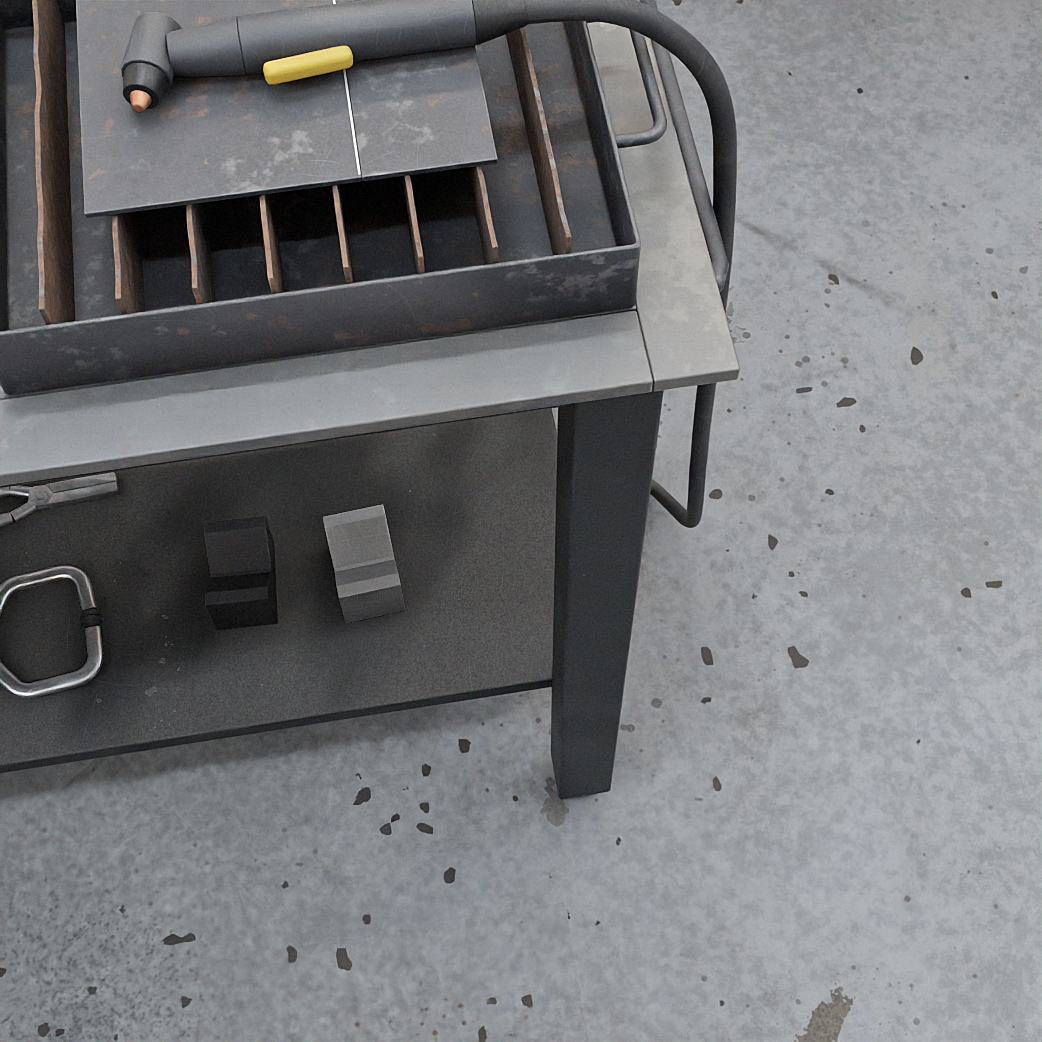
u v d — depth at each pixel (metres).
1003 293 1.966
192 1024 1.558
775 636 1.750
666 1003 1.564
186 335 0.843
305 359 0.877
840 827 1.647
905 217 2.023
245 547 1.506
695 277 0.901
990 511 1.821
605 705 1.409
